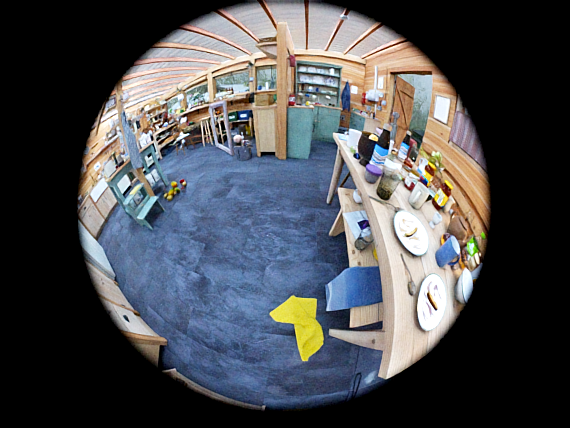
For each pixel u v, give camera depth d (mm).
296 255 1078
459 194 398
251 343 558
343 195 930
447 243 188
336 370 343
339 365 376
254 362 436
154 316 480
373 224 400
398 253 283
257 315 726
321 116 2566
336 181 1283
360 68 1658
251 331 630
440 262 199
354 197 857
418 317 117
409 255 270
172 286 767
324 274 951
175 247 1054
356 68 1696
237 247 1120
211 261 1005
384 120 1654
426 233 293
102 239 753
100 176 877
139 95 994
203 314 666
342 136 976
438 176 683
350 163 667
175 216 1345
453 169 449
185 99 2600
